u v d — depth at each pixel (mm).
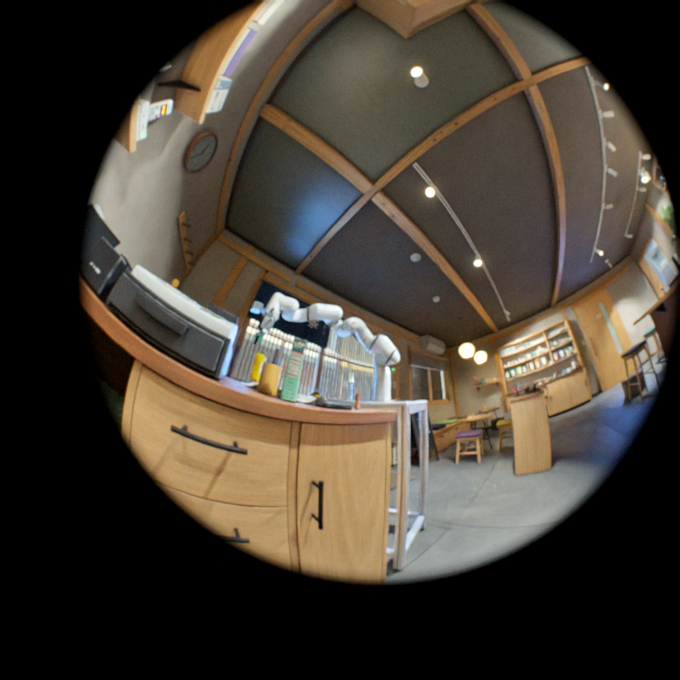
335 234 1673
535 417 813
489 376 3204
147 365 89
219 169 768
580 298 2200
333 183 1263
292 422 260
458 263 1934
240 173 1078
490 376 3186
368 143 1017
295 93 670
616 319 1276
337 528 124
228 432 157
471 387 3377
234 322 482
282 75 519
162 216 429
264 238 1686
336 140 991
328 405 359
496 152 947
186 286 976
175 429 72
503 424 1433
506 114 689
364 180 1183
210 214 1016
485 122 787
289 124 803
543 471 421
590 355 1581
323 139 976
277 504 113
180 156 343
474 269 2001
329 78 621
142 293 126
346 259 1943
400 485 370
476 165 1068
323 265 2025
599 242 1309
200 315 244
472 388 3344
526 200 1206
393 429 1945
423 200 1367
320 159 1098
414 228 1513
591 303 1919
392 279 2196
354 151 1064
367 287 2340
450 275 1992
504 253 1758
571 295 2422
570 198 1029
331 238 1712
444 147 1001
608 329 1391
